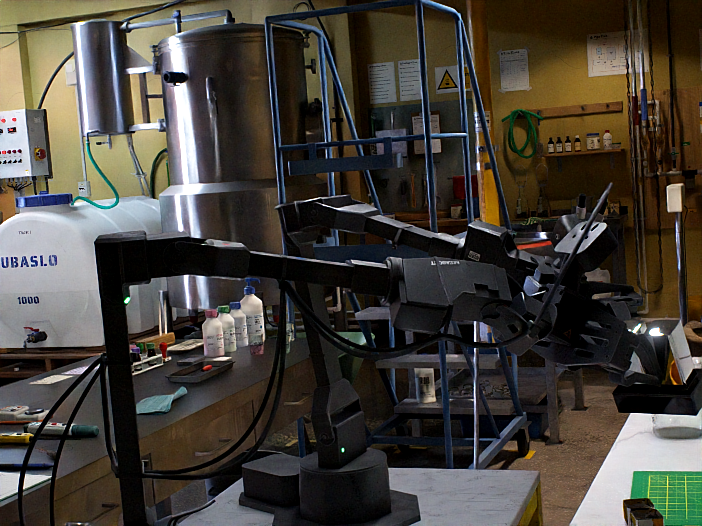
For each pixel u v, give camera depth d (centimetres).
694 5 762.8
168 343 356.0
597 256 107.9
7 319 749.5
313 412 150.5
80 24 773.9
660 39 773.5
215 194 703.5
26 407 259.9
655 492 156.3
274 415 95.0
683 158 775.2
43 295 735.9
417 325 101.4
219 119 706.7
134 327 781.1
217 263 95.5
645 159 776.1
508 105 818.2
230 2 891.8
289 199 713.4
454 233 801.0
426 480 169.6
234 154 708.3
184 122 717.2
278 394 95.3
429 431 558.9
